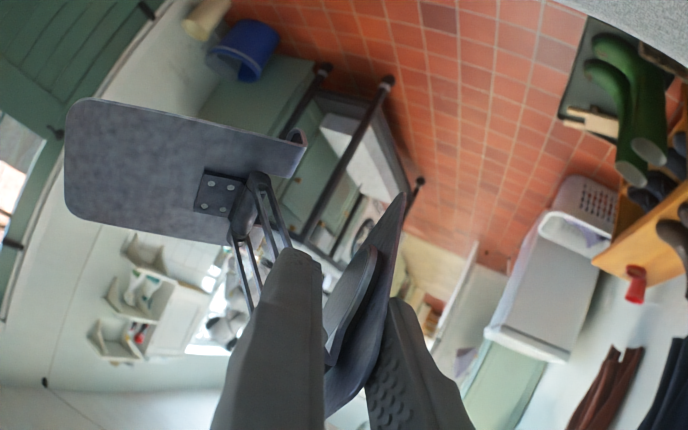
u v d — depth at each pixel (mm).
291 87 1984
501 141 1840
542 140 1623
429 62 1561
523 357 2563
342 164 1699
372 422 79
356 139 1721
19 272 1317
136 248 1997
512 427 2398
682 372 647
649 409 779
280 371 56
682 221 695
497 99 1547
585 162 1556
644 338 1162
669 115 938
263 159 145
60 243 1546
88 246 1731
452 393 76
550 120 1457
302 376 58
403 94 1920
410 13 1318
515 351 2595
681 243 766
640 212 1303
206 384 3352
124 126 119
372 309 112
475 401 2555
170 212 152
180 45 1783
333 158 2667
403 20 1377
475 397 2566
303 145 147
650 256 1046
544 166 1812
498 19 1115
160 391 2707
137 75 1628
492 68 1377
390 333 95
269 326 66
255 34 1808
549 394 2096
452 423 64
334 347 111
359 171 2375
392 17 1390
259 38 1814
